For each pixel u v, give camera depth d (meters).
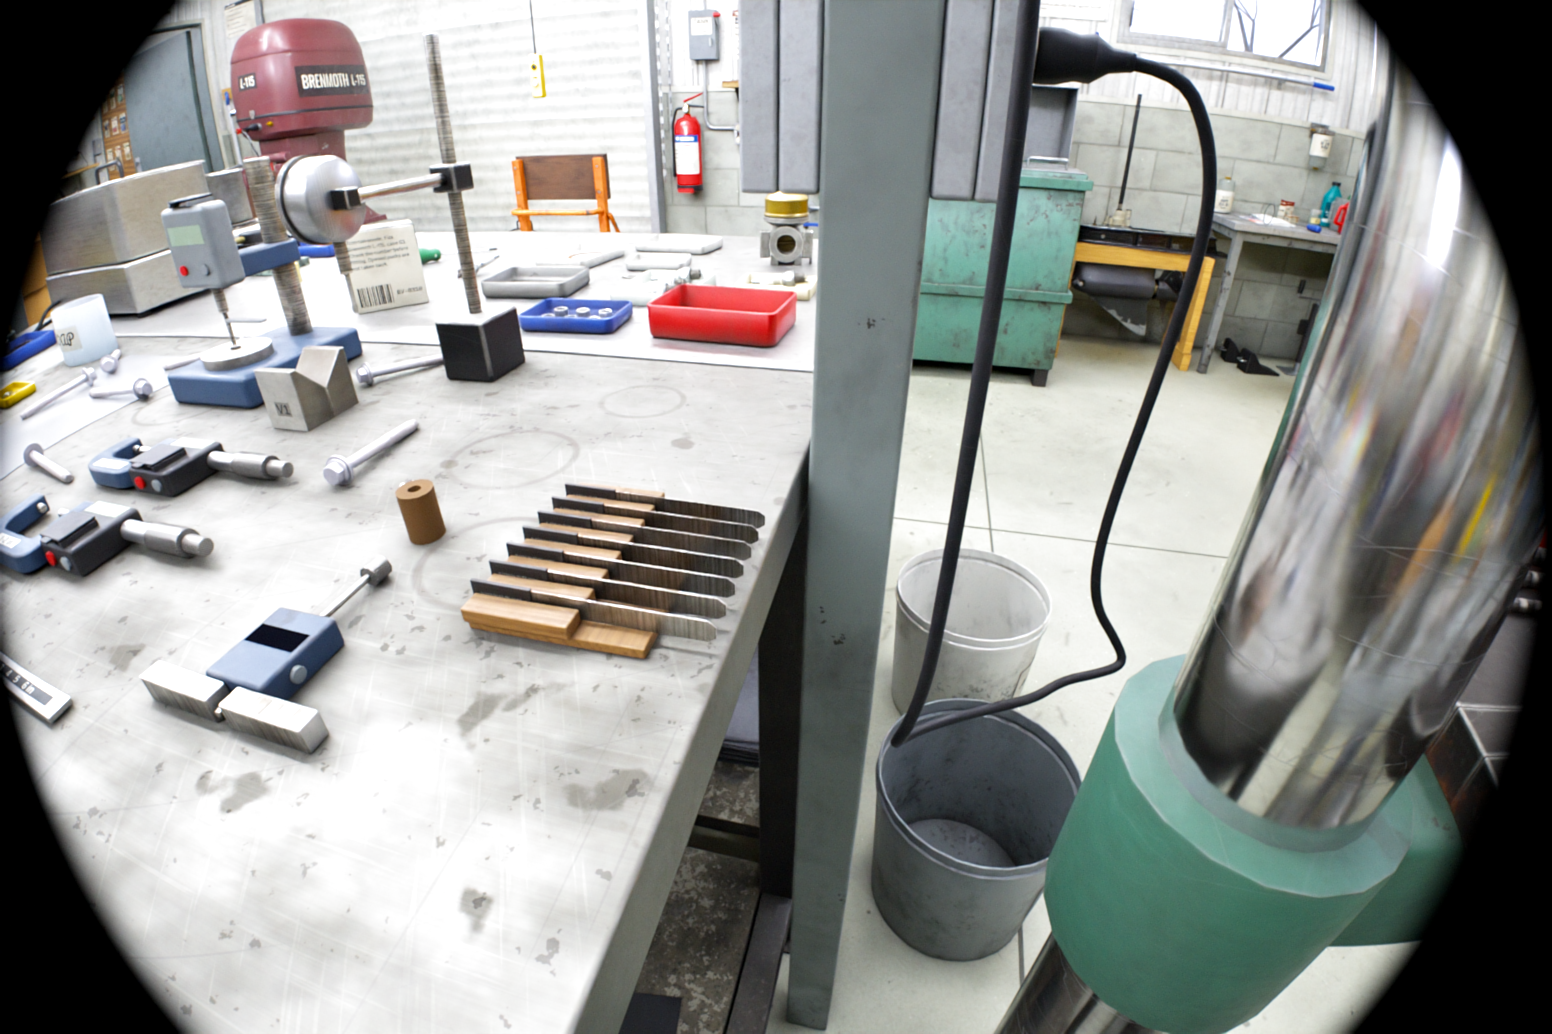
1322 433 0.145
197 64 3.935
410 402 0.560
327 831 0.222
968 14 0.307
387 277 0.813
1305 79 2.874
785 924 0.921
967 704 1.075
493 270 1.016
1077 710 1.435
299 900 0.199
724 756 1.154
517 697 0.280
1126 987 0.219
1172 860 0.190
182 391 0.563
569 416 0.531
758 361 0.643
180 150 4.311
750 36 0.334
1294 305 3.423
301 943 0.187
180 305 0.929
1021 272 2.835
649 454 0.474
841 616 0.511
